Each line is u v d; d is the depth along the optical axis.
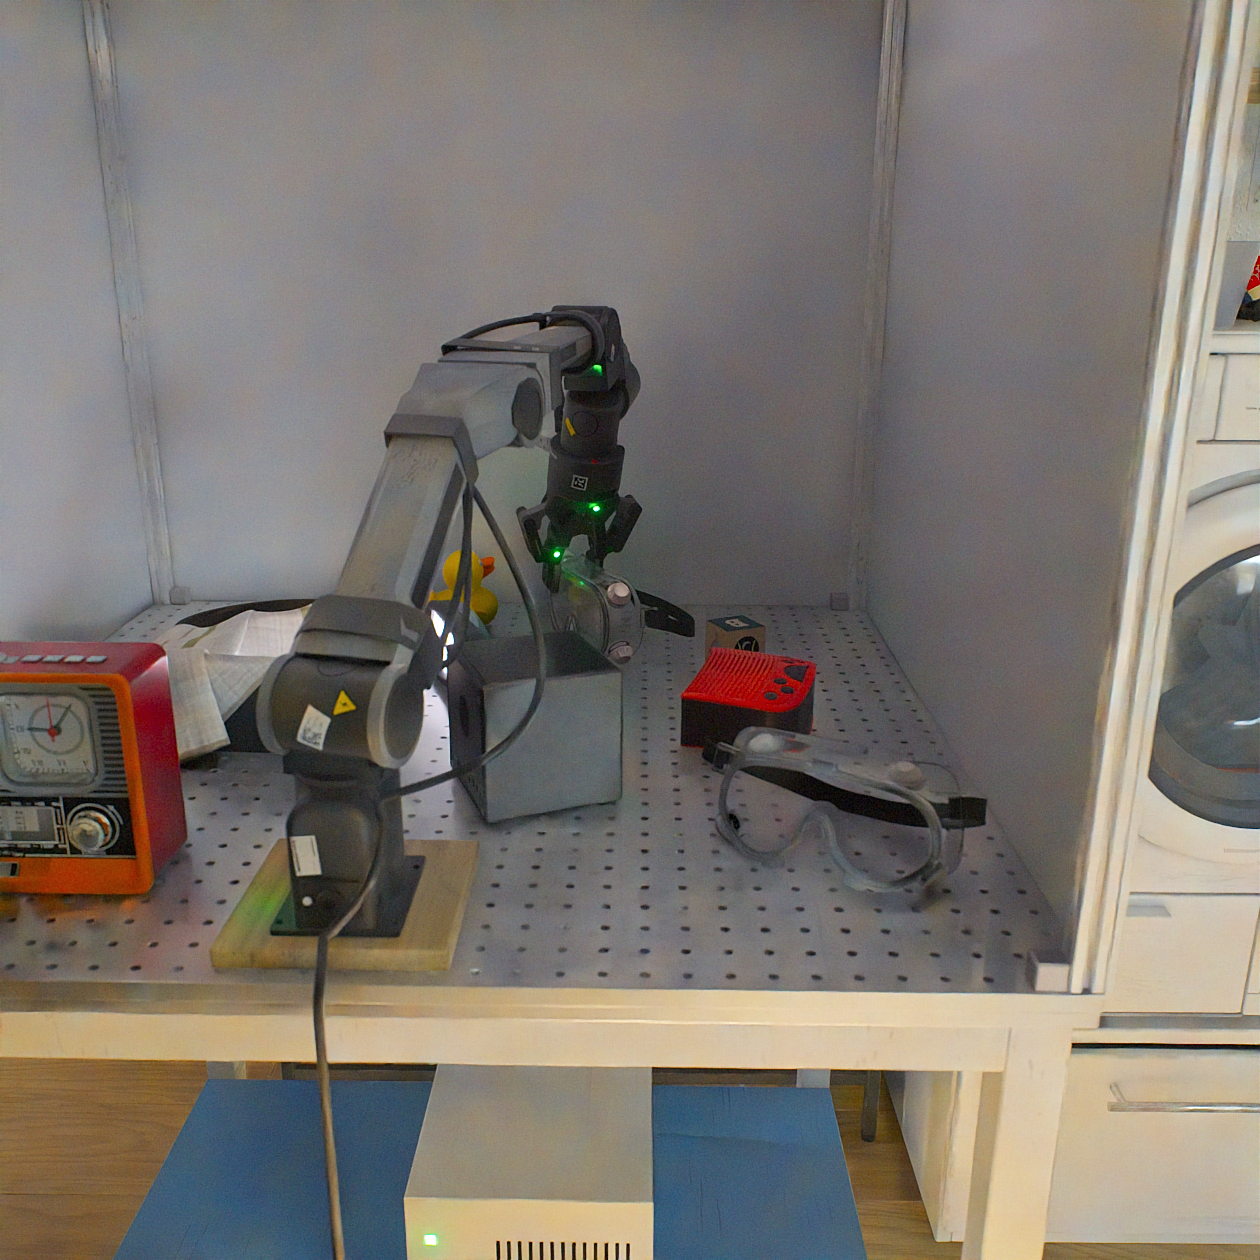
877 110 1.272
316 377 1.369
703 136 1.285
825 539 1.415
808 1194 1.408
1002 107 0.895
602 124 1.283
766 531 1.413
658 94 1.273
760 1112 1.542
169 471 1.404
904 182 1.229
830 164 1.291
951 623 1.028
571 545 1.423
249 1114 1.535
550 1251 1.106
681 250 1.320
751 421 1.375
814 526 1.411
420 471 0.787
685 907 0.777
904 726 1.073
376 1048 0.716
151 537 1.409
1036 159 0.816
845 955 0.721
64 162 1.204
